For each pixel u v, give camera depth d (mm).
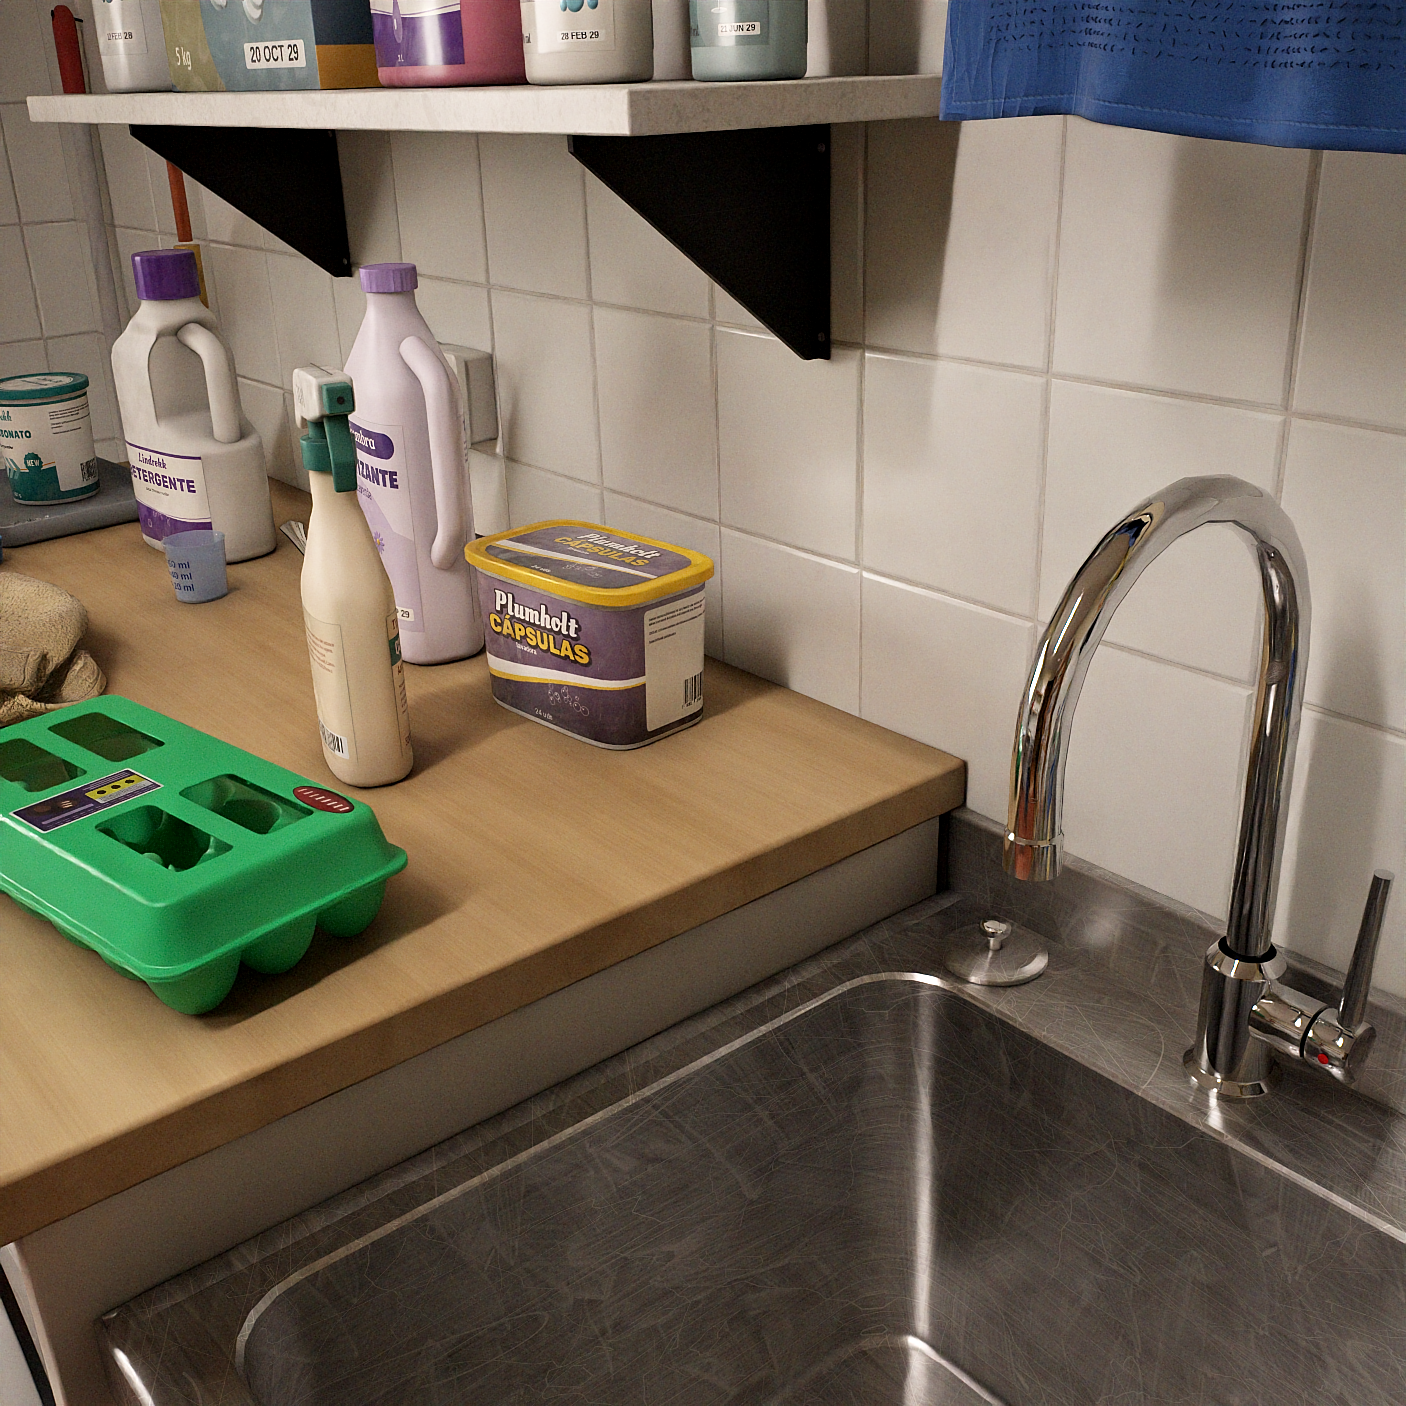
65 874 770
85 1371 711
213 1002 751
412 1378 788
